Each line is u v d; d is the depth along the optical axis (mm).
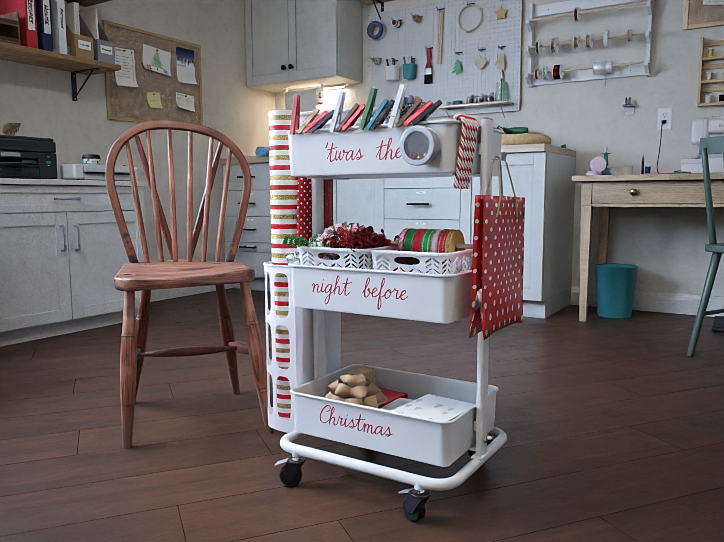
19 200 2747
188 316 3456
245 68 4545
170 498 1368
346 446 1649
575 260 3771
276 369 1547
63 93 3393
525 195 3294
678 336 2928
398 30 4207
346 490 1402
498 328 1308
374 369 1611
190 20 4096
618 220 3623
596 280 3446
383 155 1262
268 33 4415
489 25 3879
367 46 4340
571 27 3655
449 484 1232
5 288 2718
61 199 2868
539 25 3748
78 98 3468
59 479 1461
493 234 1258
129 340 1651
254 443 1671
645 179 3020
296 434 1490
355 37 4308
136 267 1811
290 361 1518
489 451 1372
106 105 3611
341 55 4182
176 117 4030
